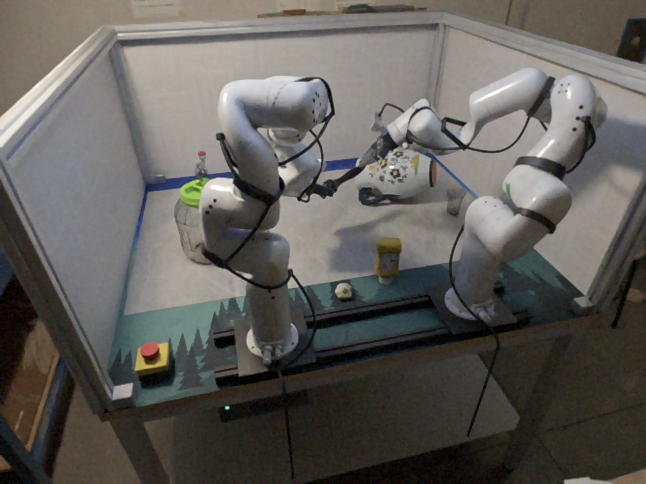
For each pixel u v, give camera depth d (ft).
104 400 2.982
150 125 5.570
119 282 4.030
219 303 3.961
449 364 5.925
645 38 7.912
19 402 5.416
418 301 3.817
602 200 3.658
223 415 5.169
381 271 4.055
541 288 4.083
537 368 6.786
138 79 5.231
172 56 5.175
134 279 4.242
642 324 7.525
